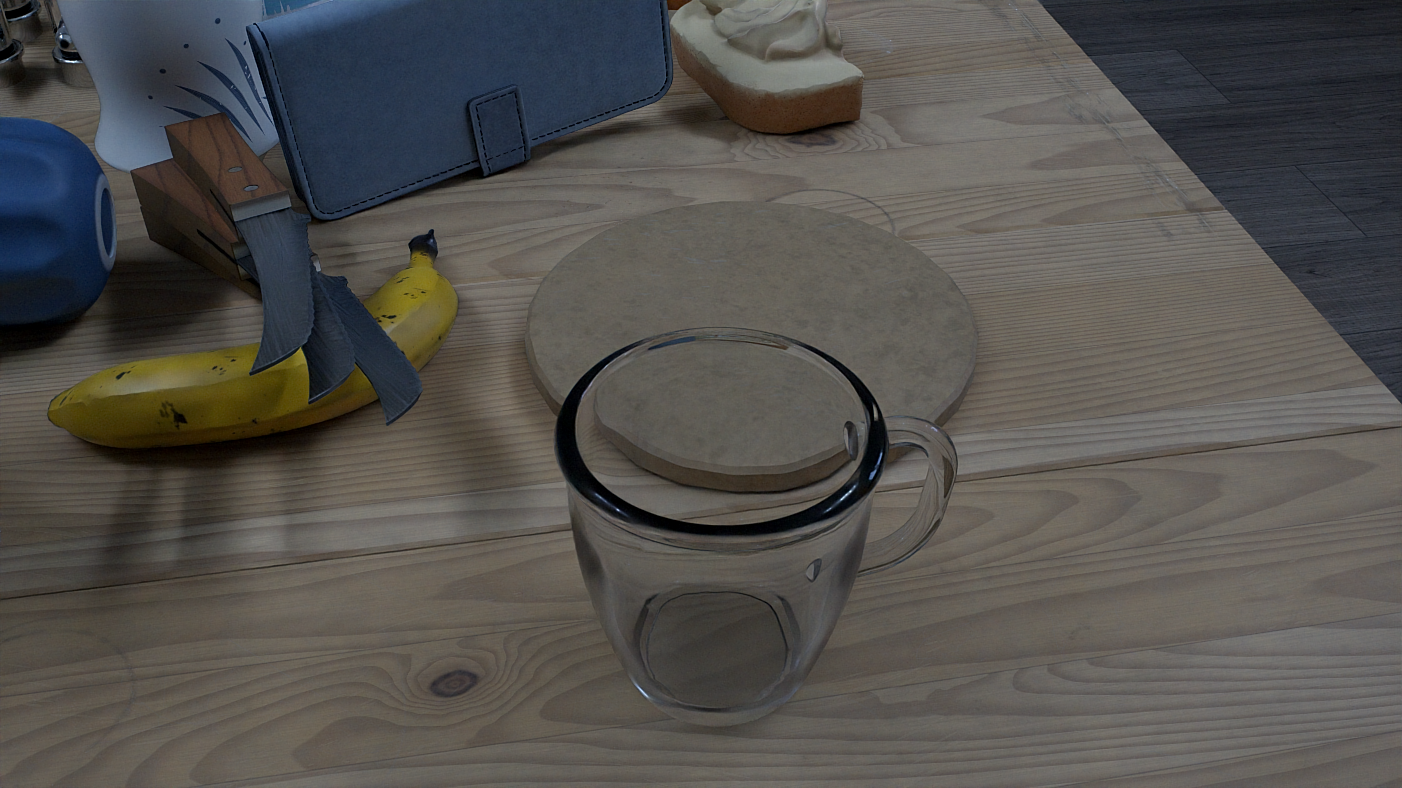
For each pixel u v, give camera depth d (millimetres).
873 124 702
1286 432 517
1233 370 546
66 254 524
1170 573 460
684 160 673
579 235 620
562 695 420
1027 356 552
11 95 724
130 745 405
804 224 606
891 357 532
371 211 635
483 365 546
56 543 469
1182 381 540
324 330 468
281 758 402
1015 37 783
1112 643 437
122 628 440
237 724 411
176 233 589
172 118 608
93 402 489
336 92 595
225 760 401
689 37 710
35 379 538
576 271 576
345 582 456
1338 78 2387
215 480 494
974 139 690
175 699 418
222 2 585
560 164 669
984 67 753
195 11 578
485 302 580
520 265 601
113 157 622
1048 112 713
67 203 523
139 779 396
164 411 485
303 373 493
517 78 639
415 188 642
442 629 440
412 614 445
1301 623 443
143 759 401
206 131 587
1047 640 438
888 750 405
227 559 464
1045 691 422
